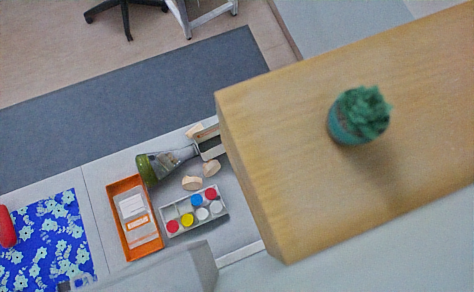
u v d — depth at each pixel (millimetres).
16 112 2181
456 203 400
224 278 619
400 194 480
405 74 537
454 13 573
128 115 2181
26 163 2081
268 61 2313
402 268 242
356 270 289
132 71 2276
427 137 506
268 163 492
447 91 529
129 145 2121
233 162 678
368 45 553
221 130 668
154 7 2437
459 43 555
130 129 2153
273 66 2302
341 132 446
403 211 473
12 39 2348
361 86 444
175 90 2237
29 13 2413
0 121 2162
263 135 504
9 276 1060
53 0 2448
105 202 1132
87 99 2212
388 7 1253
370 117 416
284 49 2342
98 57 2311
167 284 405
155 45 2343
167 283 405
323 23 1776
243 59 2311
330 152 497
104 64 2295
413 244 295
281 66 2302
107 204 1130
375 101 421
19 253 1081
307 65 540
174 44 2346
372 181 485
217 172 1166
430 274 208
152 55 2319
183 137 1203
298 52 2245
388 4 1247
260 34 2377
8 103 2203
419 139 505
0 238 1056
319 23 1819
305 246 457
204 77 2268
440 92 528
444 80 535
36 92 2229
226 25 2397
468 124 513
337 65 541
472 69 541
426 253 254
